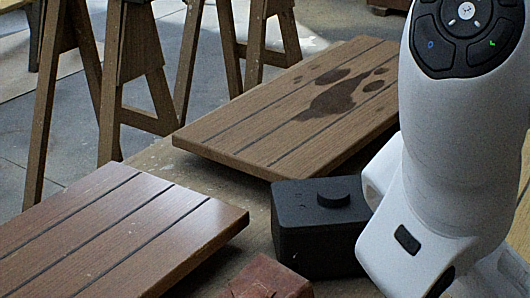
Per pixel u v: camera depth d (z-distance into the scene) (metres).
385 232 0.537
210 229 0.859
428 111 0.437
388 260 0.530
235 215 0.885
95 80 2.693
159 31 4.682
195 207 0.903
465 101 0.418
